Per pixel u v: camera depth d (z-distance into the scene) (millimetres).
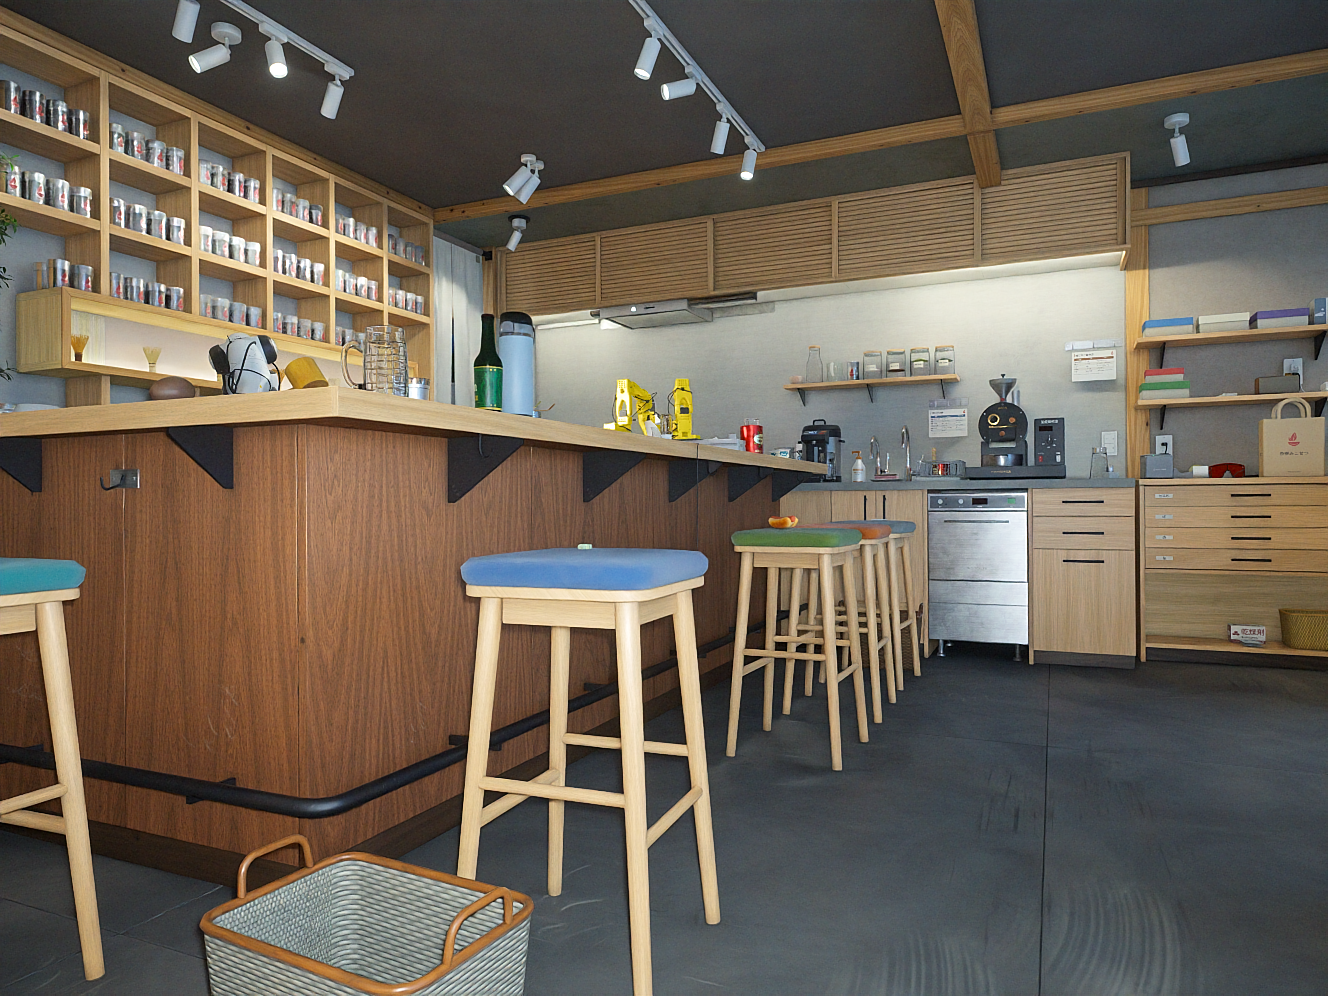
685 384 3340
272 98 3401
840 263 4518
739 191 4450
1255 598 4137
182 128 3397
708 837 1554
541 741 2362
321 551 1658
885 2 2773
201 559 1739
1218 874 1759
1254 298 4147
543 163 4054
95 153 3046
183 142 3395
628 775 1289
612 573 1280
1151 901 1643
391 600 1832
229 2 2727
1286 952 1455
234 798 1539
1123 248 3986
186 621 1758
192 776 1751
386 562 1819
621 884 1730
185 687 1759
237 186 3579
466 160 4027
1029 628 4032
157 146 3259
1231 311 4185
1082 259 4272
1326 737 2765
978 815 2098
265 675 1667
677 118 3601
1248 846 1900
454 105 3471
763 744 2725
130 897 1686
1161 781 2343
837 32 2949
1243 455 4166
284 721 1647
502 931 1058
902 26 2914
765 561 2596
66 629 1916
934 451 4676
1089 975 1388
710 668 3521
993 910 1611
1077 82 3312
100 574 1868
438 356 4939
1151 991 1342
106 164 3072
